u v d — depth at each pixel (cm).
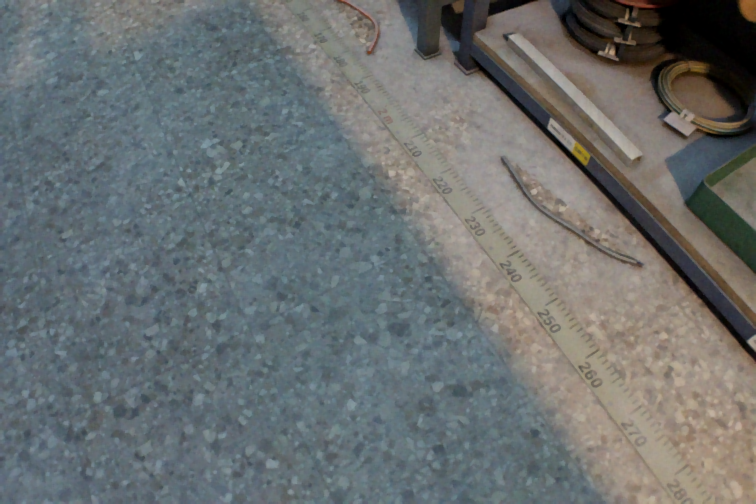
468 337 77.4
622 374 73.6
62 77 112.3
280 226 88.5
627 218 88.0
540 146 97.0
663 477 65.5
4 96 109.8
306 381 74.3
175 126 102.0
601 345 76.1
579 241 85.8
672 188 78.8
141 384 74.2
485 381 73.8
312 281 82.8
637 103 89.0
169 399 73.0
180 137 100.3
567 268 83.1
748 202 77.0
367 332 78.1
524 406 71.7
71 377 74.8
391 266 84.0
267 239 87.2
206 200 91.8
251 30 118.1
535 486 66.0
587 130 85.4
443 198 90.9
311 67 110.1
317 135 99.4
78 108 106.3
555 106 88.5
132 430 70.6
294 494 66.2
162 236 88.0
